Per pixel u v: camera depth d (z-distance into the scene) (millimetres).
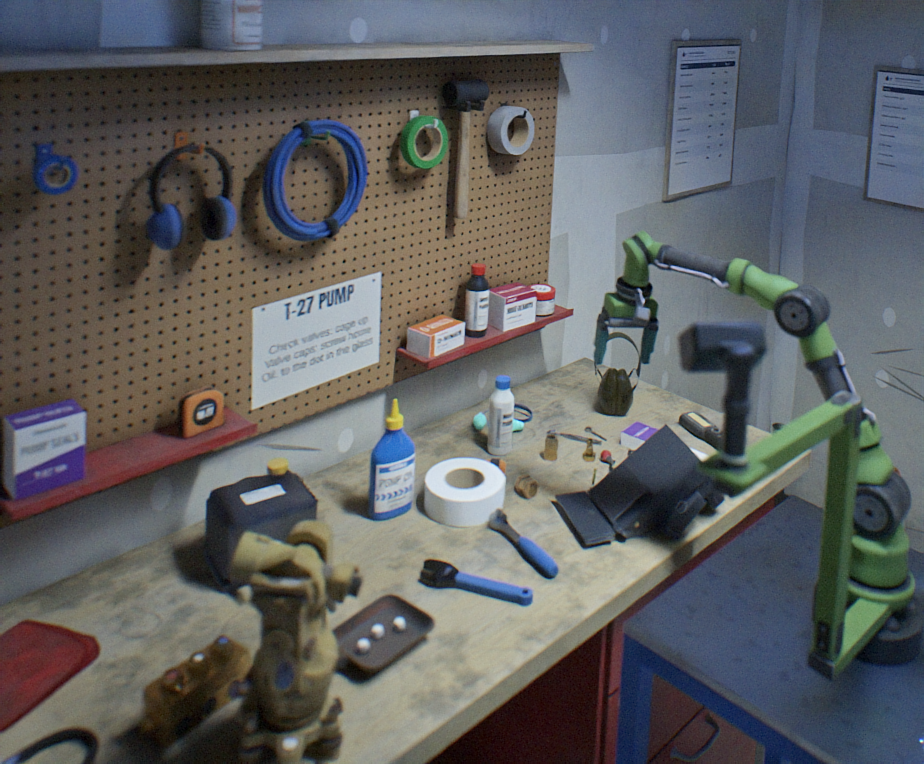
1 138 1428
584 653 1721
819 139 3329
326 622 1316
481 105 2078
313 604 1210
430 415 2194
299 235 1773
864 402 3262
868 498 1468
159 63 1485
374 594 1588
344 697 1361
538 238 2380
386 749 1275
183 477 1740
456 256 2168
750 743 2174
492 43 2119
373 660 1422
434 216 2102
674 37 2790
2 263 1447
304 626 1211
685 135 2865
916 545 3160
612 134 2610
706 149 2965
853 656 1361
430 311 2125
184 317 1680
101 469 1526
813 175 3350
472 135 2164
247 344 1782
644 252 1705
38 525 1554
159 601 1544
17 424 1437
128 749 1263
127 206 1582
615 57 2583
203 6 1603
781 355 3466
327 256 1896
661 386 2932
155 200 1563
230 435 1653
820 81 3318
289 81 1786
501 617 1548
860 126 3228
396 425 1799
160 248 1633
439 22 2083
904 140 3115
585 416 2263
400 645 1456
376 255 1990
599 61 2531
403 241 2042
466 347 2071
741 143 3155
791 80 3375
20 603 1527
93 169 1534
